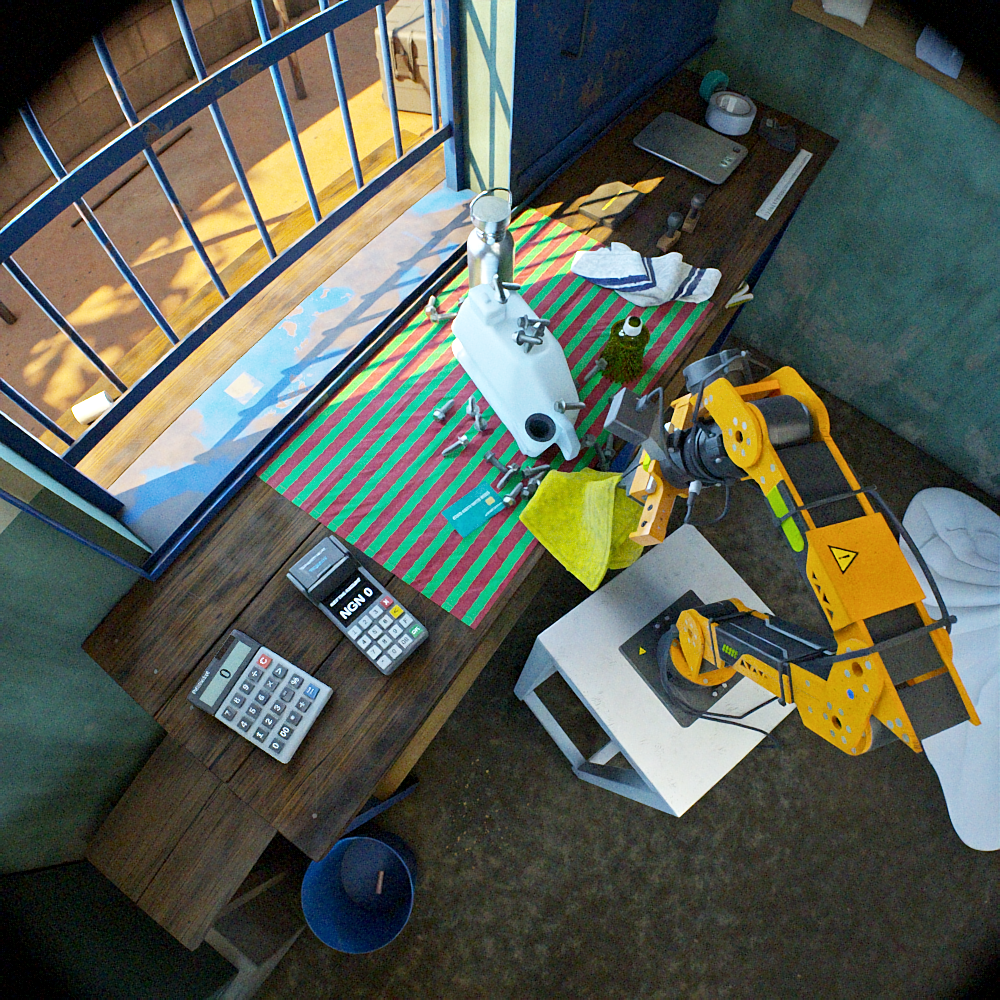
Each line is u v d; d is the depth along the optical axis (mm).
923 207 1407
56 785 860
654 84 1255
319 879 1324
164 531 816
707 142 1171
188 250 2255
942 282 1535
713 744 765
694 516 1910
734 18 1301
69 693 784
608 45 980
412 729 735
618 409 555
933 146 1265
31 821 839
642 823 1561
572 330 980
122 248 2255
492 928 1448
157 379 764
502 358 783
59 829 929
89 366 2029
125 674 740
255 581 797
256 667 736
